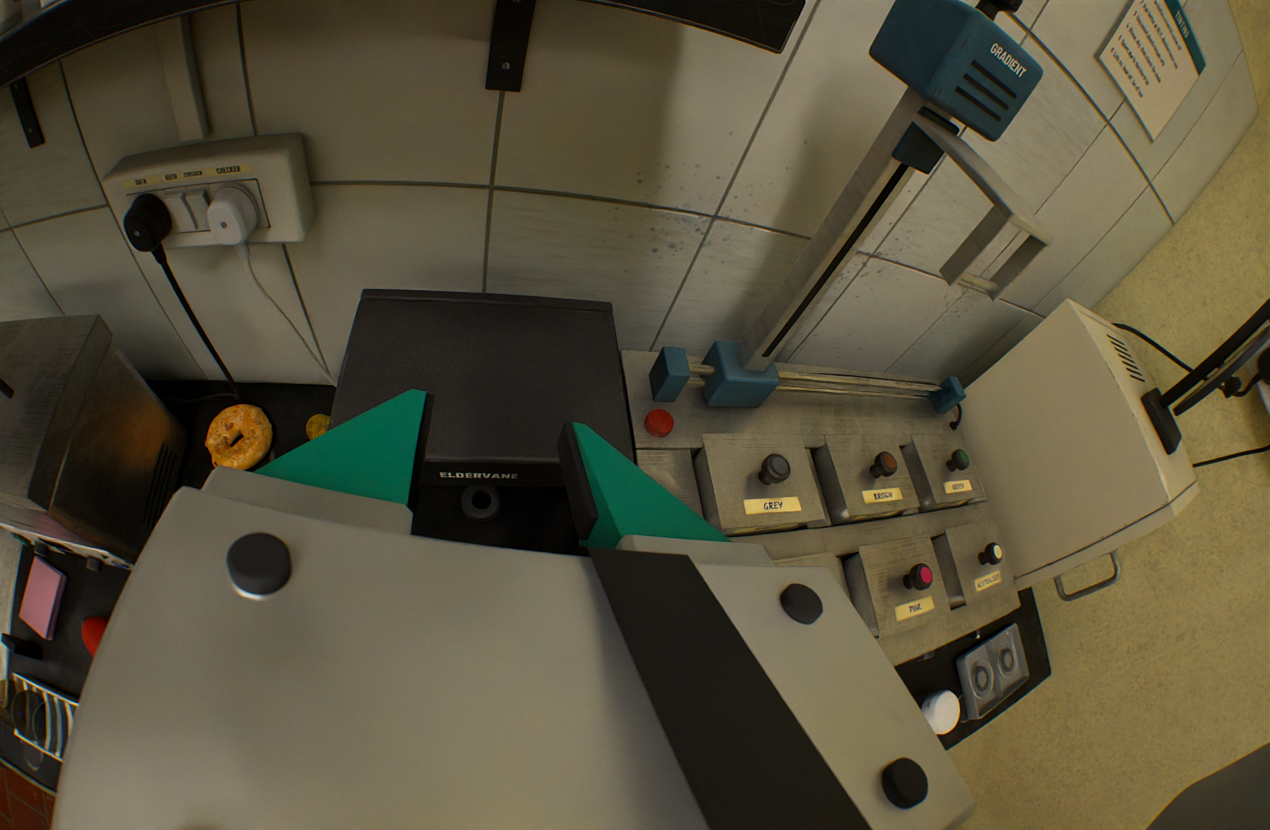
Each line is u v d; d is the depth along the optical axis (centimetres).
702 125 33.0
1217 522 31.9
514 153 33.4
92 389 25.8
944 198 39.6
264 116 25.2
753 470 39.7
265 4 18.1
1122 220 39.7
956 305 55.3
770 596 5.7
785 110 31.9
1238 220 25.5
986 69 15.7
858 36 25.9
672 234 42.6
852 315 55.7
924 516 45.6
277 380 52.3
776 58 28.0
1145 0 13.6
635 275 46.7
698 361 48.4
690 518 9.2
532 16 23.9
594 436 11.2
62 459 21.6
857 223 28.0
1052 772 49.2
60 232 23.9
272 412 50.5
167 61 17.2
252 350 46.7
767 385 42.8
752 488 38.7
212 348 37.9
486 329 35.1
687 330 55.2
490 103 29.4
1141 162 30.7
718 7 12.1
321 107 26.3
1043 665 57.6
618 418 33.9
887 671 5.0
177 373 46.9
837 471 42.1
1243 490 27.7
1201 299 35.7
